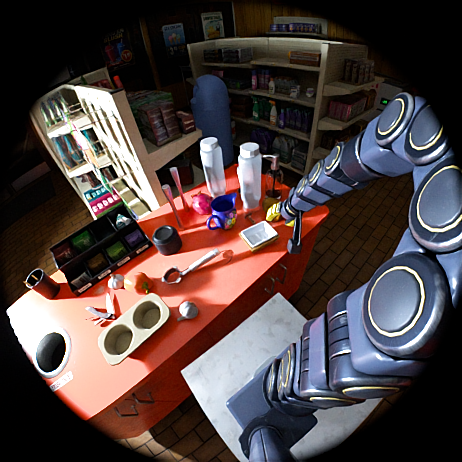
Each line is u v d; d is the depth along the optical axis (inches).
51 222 94.88
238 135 120.25
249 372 21.36
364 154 7.36
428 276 3.17
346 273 63.11
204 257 28.45
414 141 4.39
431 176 3.72
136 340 21.71
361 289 5.05
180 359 26.87
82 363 21.86
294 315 24.92
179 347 22.67
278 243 30.90
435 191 3.40
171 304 26.19
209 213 35.33
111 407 19.52
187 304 23.76
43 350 23.99
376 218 76.48
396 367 3.45
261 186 40.32
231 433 17.72
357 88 58.39
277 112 91.59
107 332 22.47
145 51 131.25
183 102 172.03
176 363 26.73
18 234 92.30
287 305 25.83
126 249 32.79
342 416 17.46
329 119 69.61
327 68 58.17
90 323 25.19
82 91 42.10
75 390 19.73
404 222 73.77
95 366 21.64
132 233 32.69
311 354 6.38
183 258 30.77
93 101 38.24
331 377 4.89
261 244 29.24
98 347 23.11
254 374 19.72
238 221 34.70
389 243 68.44
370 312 4.17
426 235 3.52
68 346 23.18
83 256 29.23
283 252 29.77
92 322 25.27
